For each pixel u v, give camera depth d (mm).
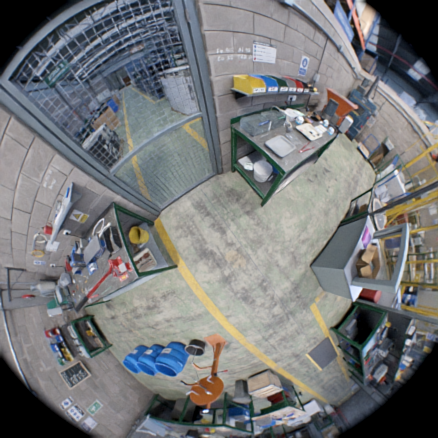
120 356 840
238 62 425
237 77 523
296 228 1524
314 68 421
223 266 1504
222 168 1728
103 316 1269
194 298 1404
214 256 1552
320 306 1064
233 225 1640
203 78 522
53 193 358
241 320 1235
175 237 1673
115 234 802
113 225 879
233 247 1560
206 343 1129
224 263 1514
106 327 1165
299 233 1498
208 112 851
